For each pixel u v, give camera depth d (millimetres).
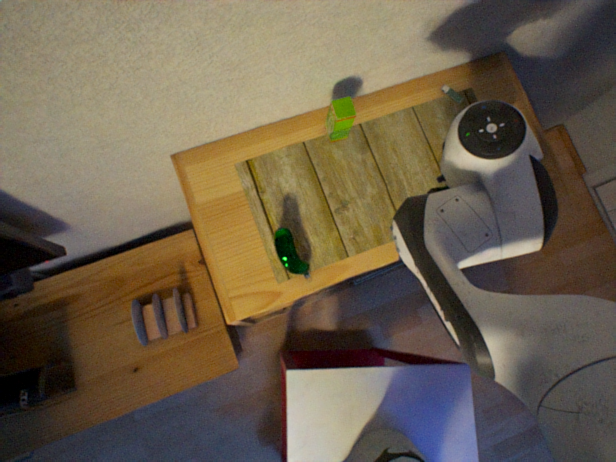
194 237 1315
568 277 1955
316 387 917
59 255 975
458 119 511
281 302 852
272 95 818
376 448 846
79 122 680
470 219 516
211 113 799
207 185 884
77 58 553
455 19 801
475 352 392
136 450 1662
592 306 352
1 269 932
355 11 670
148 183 988
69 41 523
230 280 851
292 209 889
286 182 899
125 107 687
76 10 485
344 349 1693
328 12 648
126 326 1248
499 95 985
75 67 566
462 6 768
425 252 495
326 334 1810
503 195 501
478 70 993
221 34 608
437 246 499
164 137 819
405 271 1893
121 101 668
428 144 945
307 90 849
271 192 892
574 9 946
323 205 897
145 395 1218
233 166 896
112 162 837
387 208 908
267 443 1709
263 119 897
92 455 1646
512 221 507
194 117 790
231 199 883
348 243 886
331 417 909
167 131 802
